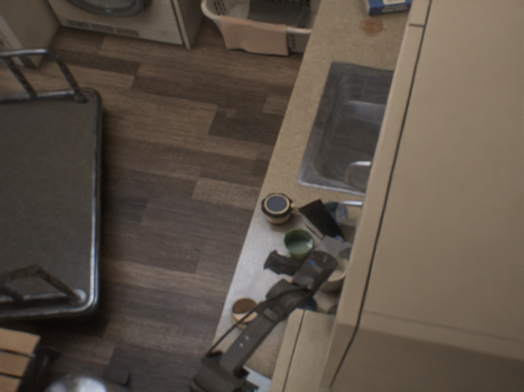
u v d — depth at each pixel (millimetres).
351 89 2369
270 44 3285
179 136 3208
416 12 828
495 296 666
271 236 2025
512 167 729
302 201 2075
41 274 2193
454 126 753
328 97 2240
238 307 1915
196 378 1418
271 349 1875
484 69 787
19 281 2599
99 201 2763
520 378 739
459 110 762
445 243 691
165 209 3040
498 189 718
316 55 2319
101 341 2778
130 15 3187
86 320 2708
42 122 2918
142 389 2692
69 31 3493
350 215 2053
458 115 759
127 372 2680
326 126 2205
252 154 3160
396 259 684
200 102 3292
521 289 669
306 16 3460
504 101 767
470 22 817
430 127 753
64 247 2659
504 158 734
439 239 693
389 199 714
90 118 2924
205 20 3516
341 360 975
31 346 2334
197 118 3251
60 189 2773
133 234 2987
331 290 1933
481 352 644
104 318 2821
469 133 749
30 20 3224
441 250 688
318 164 2203
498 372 731
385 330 652
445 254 686
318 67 2297
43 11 3320
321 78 2277
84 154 2845
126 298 2858
